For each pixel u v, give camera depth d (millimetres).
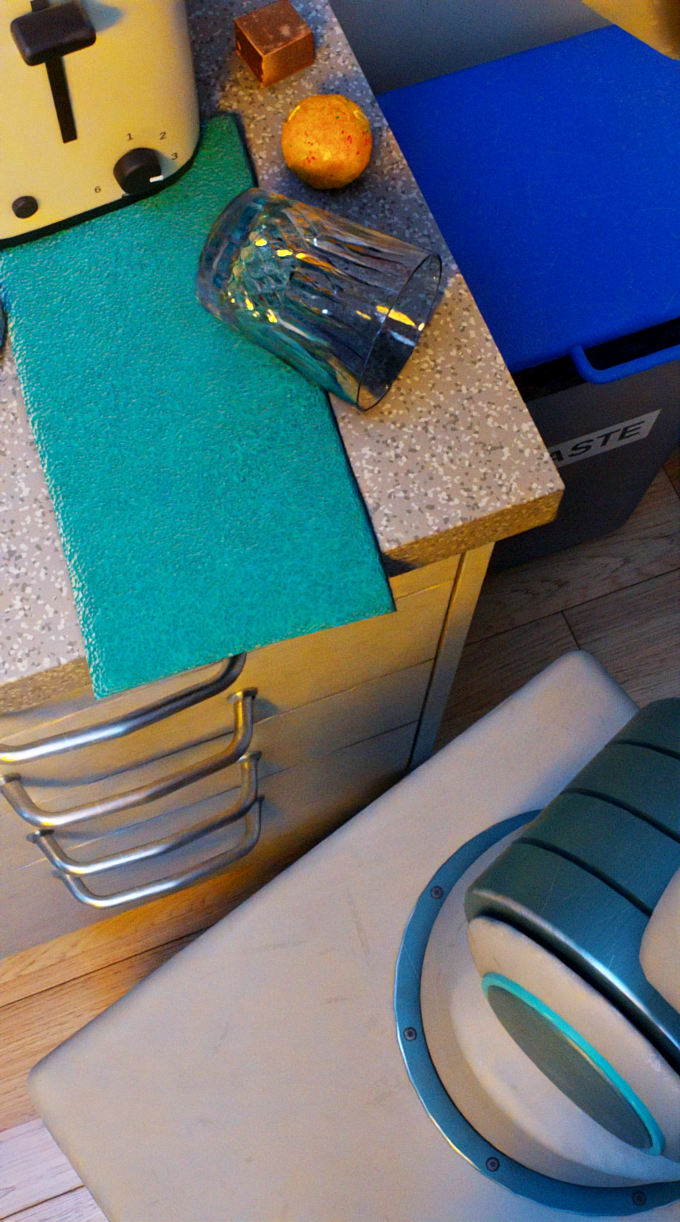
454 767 697
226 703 980
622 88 1308
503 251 1241
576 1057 449
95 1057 645
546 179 1270
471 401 766
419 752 1291
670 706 491
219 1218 622
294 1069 645
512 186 1266
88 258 788
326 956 663
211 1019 652
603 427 1418
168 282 785
